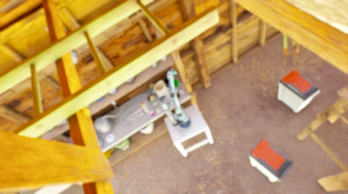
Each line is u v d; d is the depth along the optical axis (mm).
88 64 2377
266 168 2302
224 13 2813
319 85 3065
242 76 3519
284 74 3318
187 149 2915
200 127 2535
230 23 2997
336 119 2763
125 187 3095
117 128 2794
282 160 2260
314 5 845
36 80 940
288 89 2712
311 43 969
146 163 3197
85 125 855
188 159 3046
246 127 3048
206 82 3468
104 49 2338
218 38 2980
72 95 781
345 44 820
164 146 3259
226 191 2689
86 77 2490
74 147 616
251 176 2698
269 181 2612
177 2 2352
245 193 2618
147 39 2519
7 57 1921
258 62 3574
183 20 2563
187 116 2613
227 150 2955
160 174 3048
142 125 2706
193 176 2902
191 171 2945
